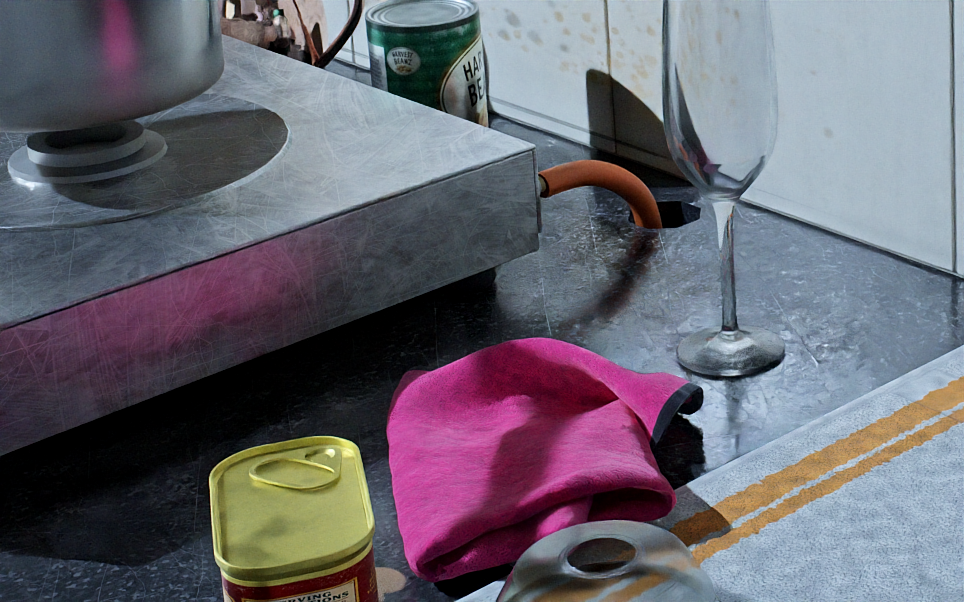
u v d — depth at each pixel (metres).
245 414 1.121
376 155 1.230
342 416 1.115
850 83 1.277
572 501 0.978
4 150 1.254
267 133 1.267
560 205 1.376
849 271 1.266
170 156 1.237
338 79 1.361
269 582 0.816
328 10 1.662
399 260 1.188
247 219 1.146
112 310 1.072
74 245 1.121
